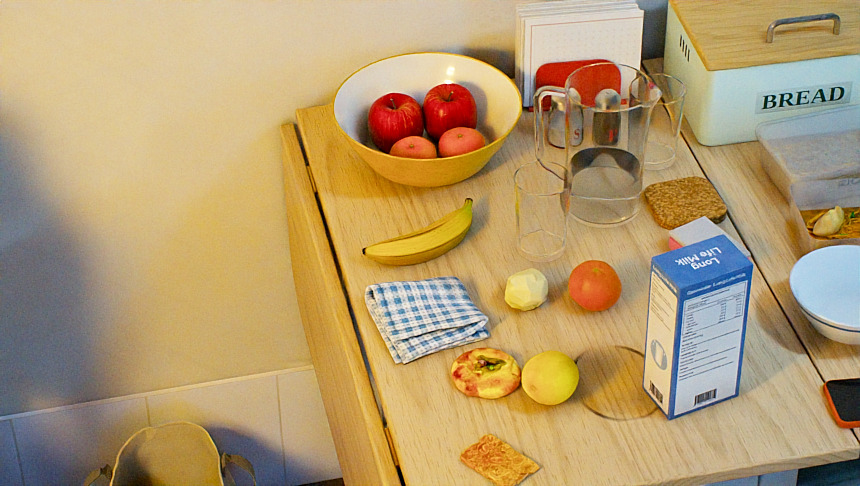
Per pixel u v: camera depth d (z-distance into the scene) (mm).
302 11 2591
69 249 2748
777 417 2169
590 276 2287
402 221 2458
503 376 2201
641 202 2482
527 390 2164
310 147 2588
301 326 2935
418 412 2183
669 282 2063
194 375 2947
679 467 2110
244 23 2583
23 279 2763
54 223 2715
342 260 2399
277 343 2945
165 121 2651
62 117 2610
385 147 2540
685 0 2601
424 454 2130
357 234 2439
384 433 2190
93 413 2937
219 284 2849
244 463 2794
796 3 2591
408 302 2298
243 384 2969
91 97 2601
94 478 2764
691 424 2162
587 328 2291
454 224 2398
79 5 2511
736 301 2097
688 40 2562
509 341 2275
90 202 2706
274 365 2971
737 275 2073
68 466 2992
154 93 2619
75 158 2655
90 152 2655
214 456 2836
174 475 2929
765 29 2542
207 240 2793
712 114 2538
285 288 2882
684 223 2432
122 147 2661
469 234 2435
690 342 2103
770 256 2393
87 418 2940
